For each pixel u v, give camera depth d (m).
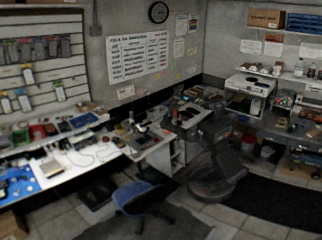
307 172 1.713
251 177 1.705
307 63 2.139
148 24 1.932
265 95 1.920
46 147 0.931
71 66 1.254
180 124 1.788
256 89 1.964
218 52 2.763
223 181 1.143
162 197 0.931
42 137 0.758
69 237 0.492
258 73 2.204
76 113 1.161
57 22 1.138
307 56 2.136
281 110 2.172
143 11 1.853
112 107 1.601
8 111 0.750
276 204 1.243
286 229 0.881
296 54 2.204
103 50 1.510
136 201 0.760
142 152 1.272
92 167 0.953
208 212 1.152
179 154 1.827
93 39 1.418
